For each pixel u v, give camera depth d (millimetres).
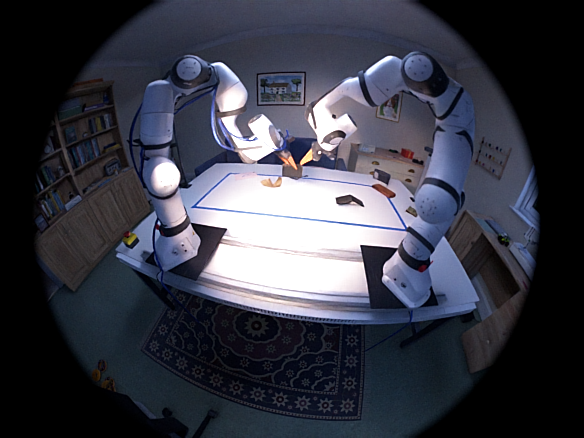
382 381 686
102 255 1370
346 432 448
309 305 516
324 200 1058
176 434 231
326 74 1725
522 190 545
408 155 1809
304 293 519
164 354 781
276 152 784
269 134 597
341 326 1058
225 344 934
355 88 396
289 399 658
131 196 1773
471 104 184
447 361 643
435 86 209
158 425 187
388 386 647
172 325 978
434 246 383
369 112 1899
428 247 381
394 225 860
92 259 1189
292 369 822
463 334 711
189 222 604
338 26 1208
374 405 562
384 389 637
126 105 1538
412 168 1658
